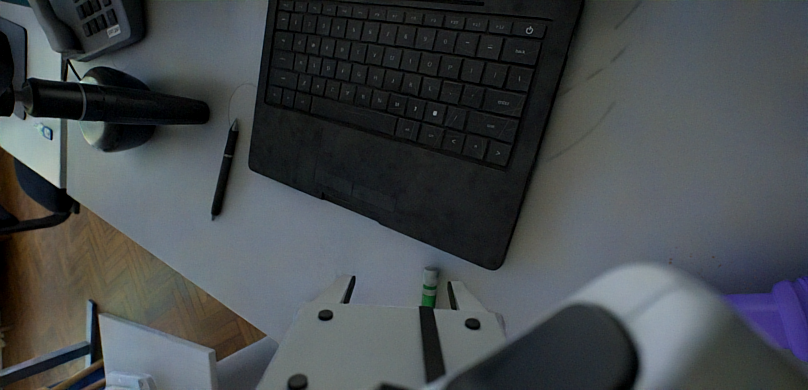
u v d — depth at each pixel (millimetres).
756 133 221
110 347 691
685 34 234
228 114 464
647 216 253
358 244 380
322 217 401
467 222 306
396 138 334
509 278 304
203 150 497
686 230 243
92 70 503
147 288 2090
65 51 592
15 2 669
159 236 574
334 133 367
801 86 210
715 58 228
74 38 585
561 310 60
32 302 3082
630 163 255
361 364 125
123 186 617
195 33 482
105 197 653
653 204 250
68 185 727
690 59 234
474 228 303
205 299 1812
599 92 260
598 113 262
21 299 3219
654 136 247
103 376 2410
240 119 454
